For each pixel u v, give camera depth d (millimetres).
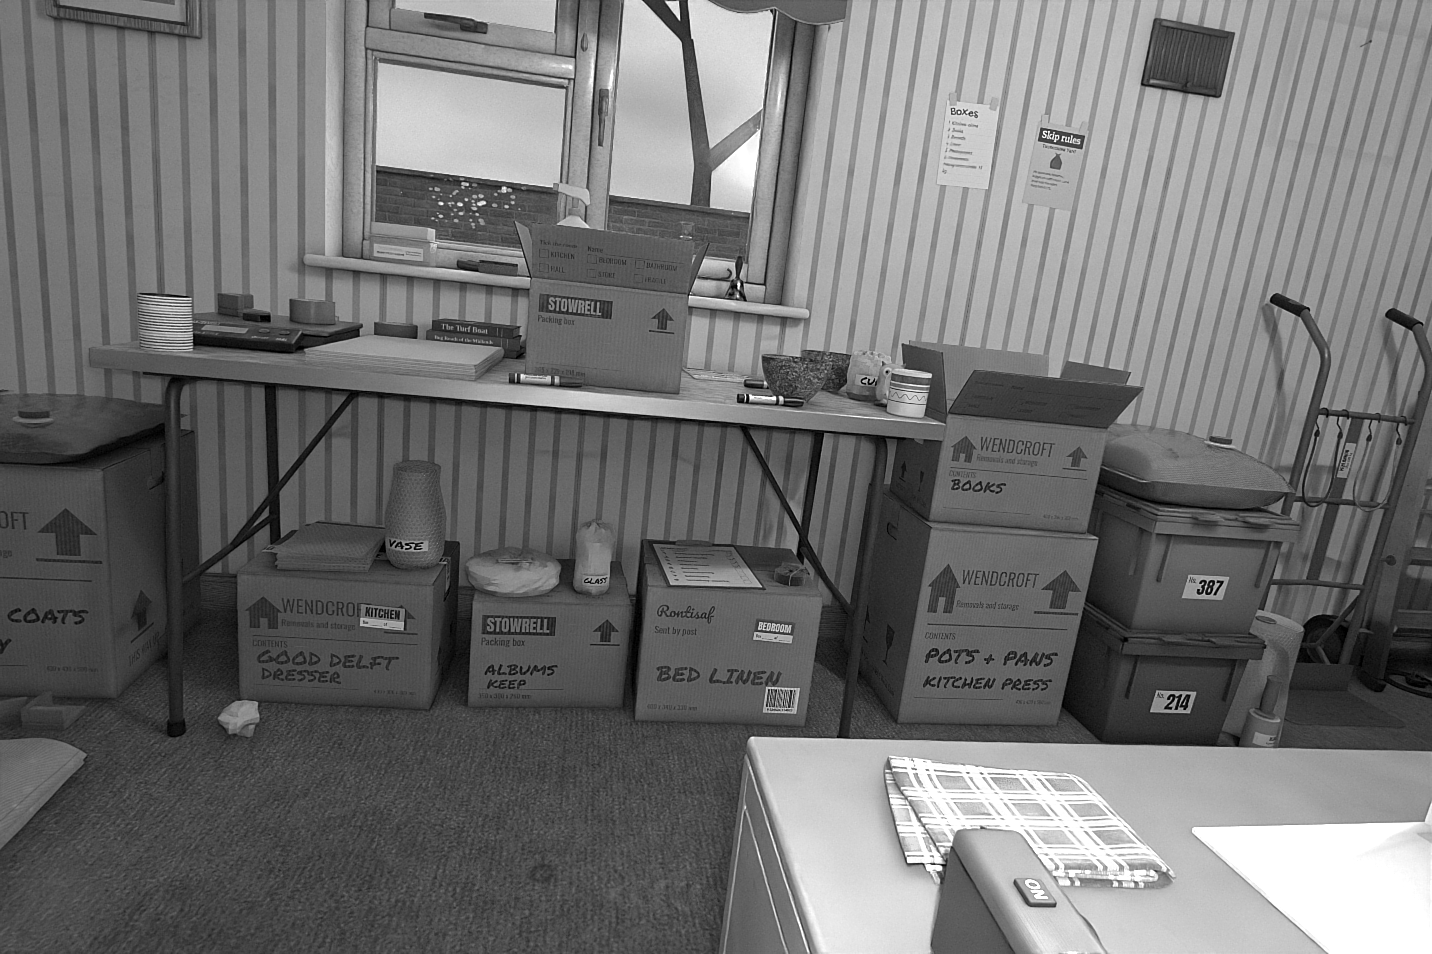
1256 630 2087
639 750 1766
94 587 1673
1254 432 2534
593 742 1777
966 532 1908
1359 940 357
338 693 1797
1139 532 1919
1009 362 2203
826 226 2205
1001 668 2011
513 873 1363
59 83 1885
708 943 1262
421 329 2124
